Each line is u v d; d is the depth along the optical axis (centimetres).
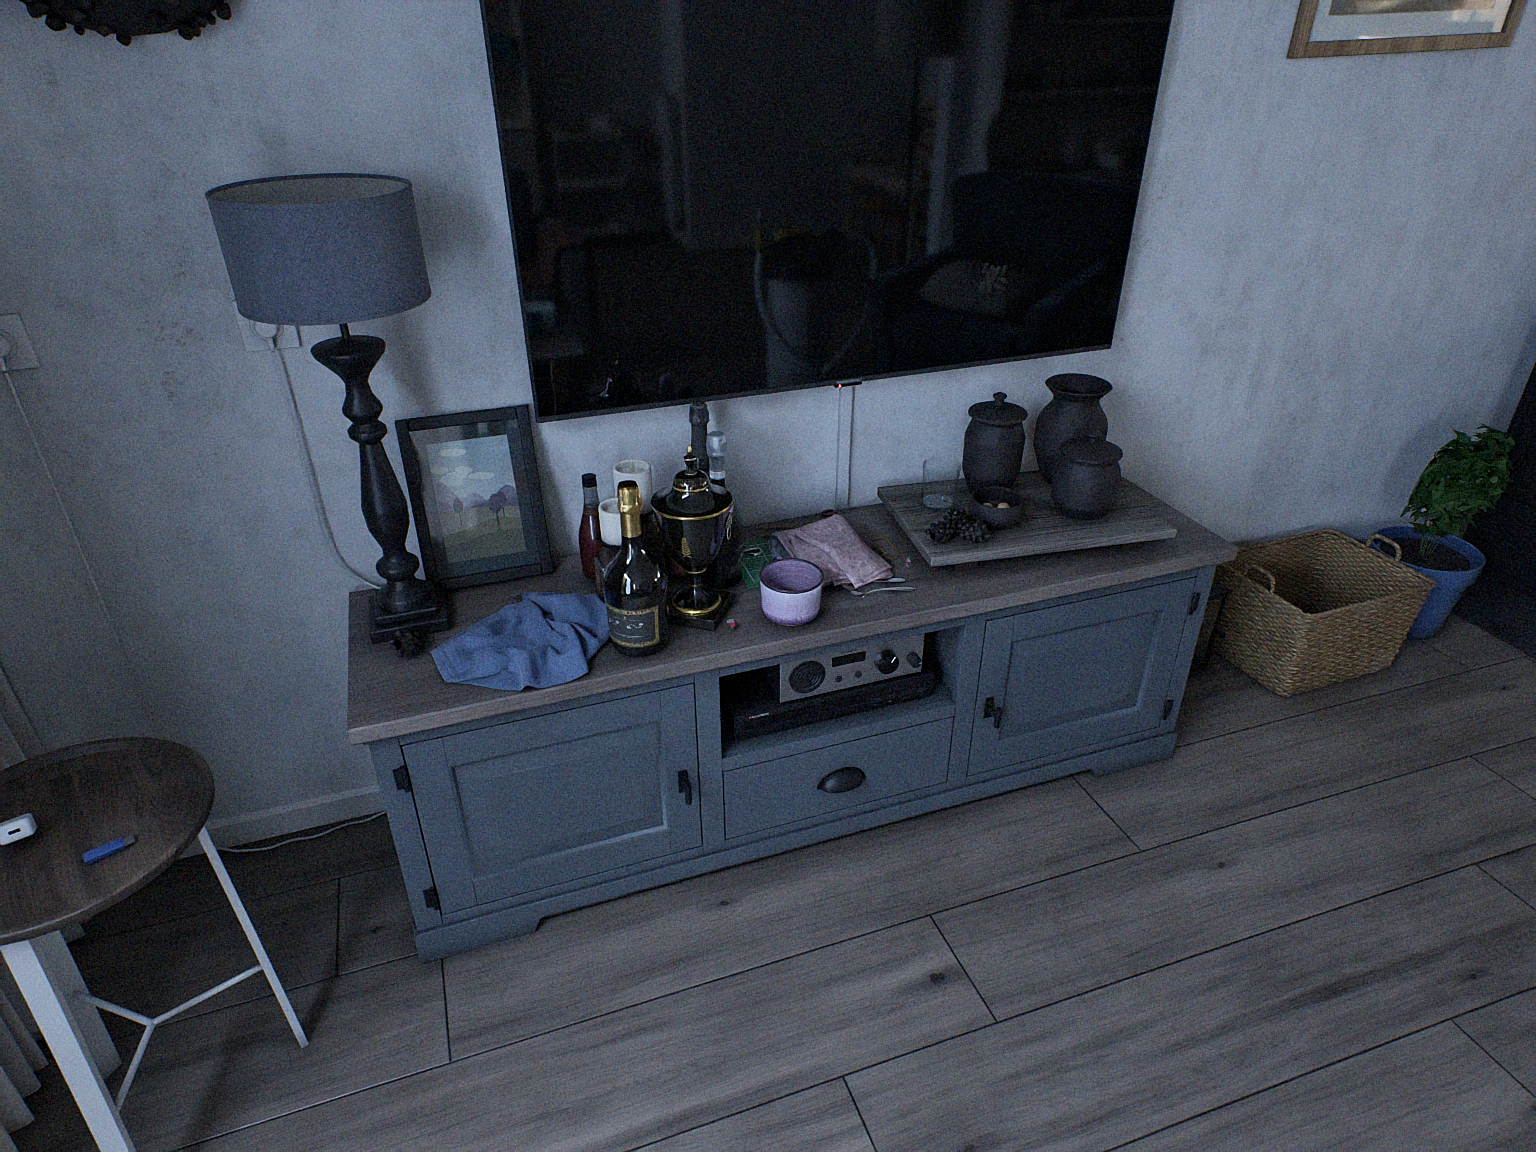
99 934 189.5
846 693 191.8
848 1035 169.3
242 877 201.0
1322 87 210.9
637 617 163.7
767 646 172.3
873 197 182.6
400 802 164.8
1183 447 246.8
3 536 167.0
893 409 213.2
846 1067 164.4
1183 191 211.6
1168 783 222.6
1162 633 209.1
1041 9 176.7
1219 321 231.6
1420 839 208.0
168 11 136.3
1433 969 180.8
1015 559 197.2
